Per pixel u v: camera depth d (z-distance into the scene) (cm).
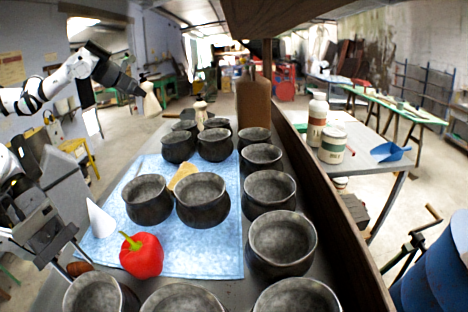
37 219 16.6
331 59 791.3
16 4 72.7
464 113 182.0
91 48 39.3
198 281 28.1
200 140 58.1
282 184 42.2
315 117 75.6
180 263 30.8
